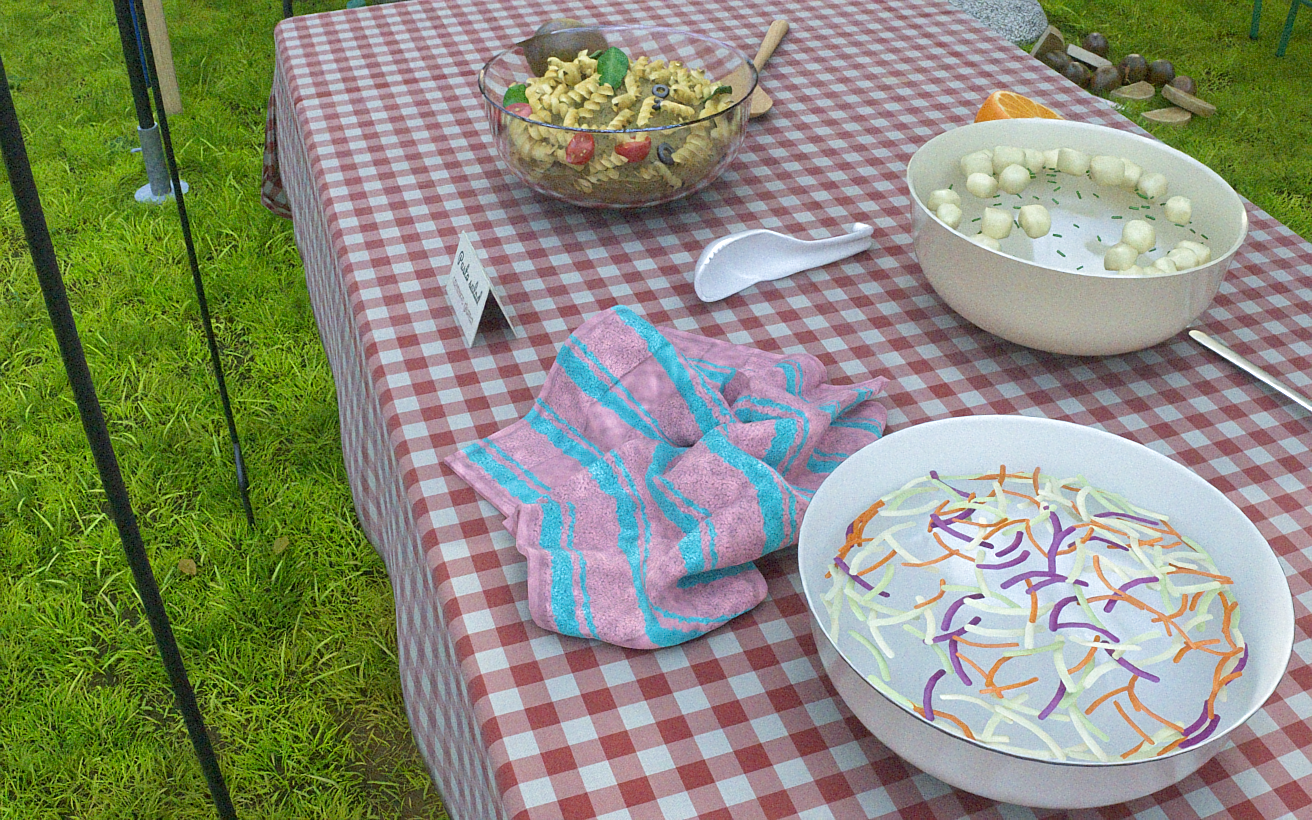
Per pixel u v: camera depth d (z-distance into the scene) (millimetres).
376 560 1789
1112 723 627
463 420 846
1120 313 811
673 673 669
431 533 758
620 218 1068
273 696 1604
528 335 927
